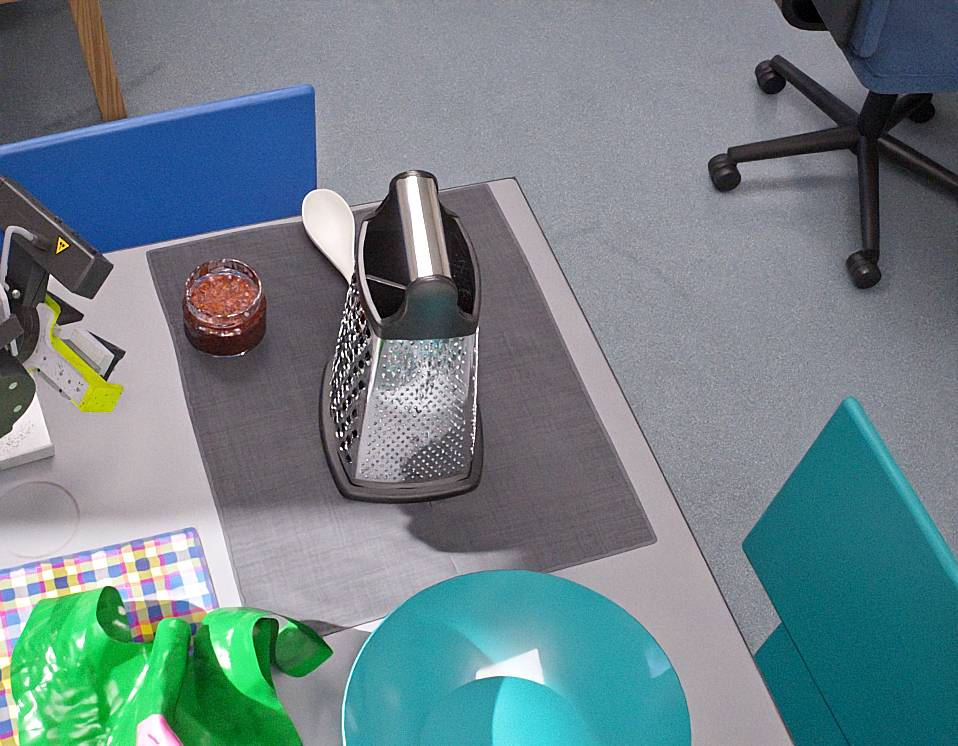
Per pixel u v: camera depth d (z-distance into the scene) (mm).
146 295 1262
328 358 1241
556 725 1050
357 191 2379
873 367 2277
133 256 1288
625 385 2194
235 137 1358
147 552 1103
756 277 2367
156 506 1131
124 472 1146
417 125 2495
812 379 2246
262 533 1126
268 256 1305
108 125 1296
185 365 1218
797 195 2504
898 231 2481
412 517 1153
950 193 2563
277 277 1291
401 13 2684
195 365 1220
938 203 2541
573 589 1053
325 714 1039
